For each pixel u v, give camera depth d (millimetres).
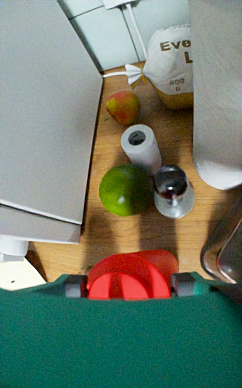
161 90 255
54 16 199
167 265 131
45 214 205
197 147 200
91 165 326
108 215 287
